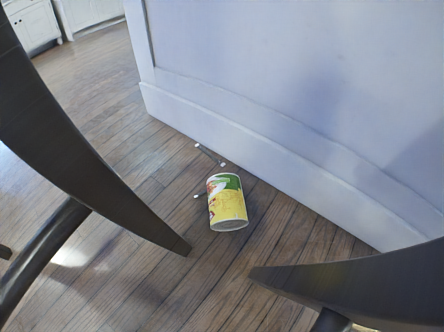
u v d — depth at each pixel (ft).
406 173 0.707
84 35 5.418
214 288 1.002
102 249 1.095
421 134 0.552
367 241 1.123
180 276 1.037
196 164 1.561
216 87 1.178
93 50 3.752
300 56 0.731
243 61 0.934
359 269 0.238
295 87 0.858
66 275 0.944
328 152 0.958
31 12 3.248
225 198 1.112
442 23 0.244
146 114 1.968
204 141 1.634
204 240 1.184
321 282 0.319
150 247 1.136
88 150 0.304
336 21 0.527
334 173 1.021
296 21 0.625
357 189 0.972
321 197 1.173
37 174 1.433
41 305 0.768
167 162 1.566
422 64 0.398
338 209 1.135
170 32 1.063
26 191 1.305
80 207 0.353
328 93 0.767
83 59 3.376
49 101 0.204
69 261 1.008
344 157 0.906
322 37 0.609
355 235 1.176
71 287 0.902
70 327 0.735
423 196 0.685
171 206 1.324
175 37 1.074
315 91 0.804
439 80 0.377
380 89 0.588
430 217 0.679
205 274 1.052
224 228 1.195
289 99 0.928
